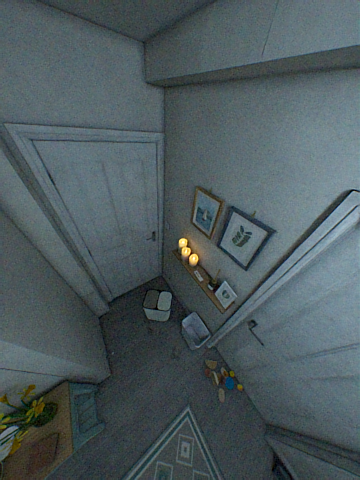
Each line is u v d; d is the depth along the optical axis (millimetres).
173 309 2029
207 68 523
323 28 295
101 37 685
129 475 1071
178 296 2071
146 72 829
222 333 1307
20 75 624
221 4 426
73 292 1334
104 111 843
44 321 743
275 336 926
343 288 568
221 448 1204
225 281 982
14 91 639
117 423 1245
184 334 1685
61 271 1170
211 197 875
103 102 819
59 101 727
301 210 531
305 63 369
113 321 1836
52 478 1035
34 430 764
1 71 595
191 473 1103
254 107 551
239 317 1021
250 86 540
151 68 781
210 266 1150
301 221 542
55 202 958
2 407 715
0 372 562
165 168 1246
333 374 697
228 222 828
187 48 564
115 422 1248
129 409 1310
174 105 908
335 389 715
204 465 1134
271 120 520
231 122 643
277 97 486
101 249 1420
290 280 692
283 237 615
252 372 1269
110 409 1299
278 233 627
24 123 705
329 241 486
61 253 1080
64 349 828
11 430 749
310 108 432
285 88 463
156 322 1880
